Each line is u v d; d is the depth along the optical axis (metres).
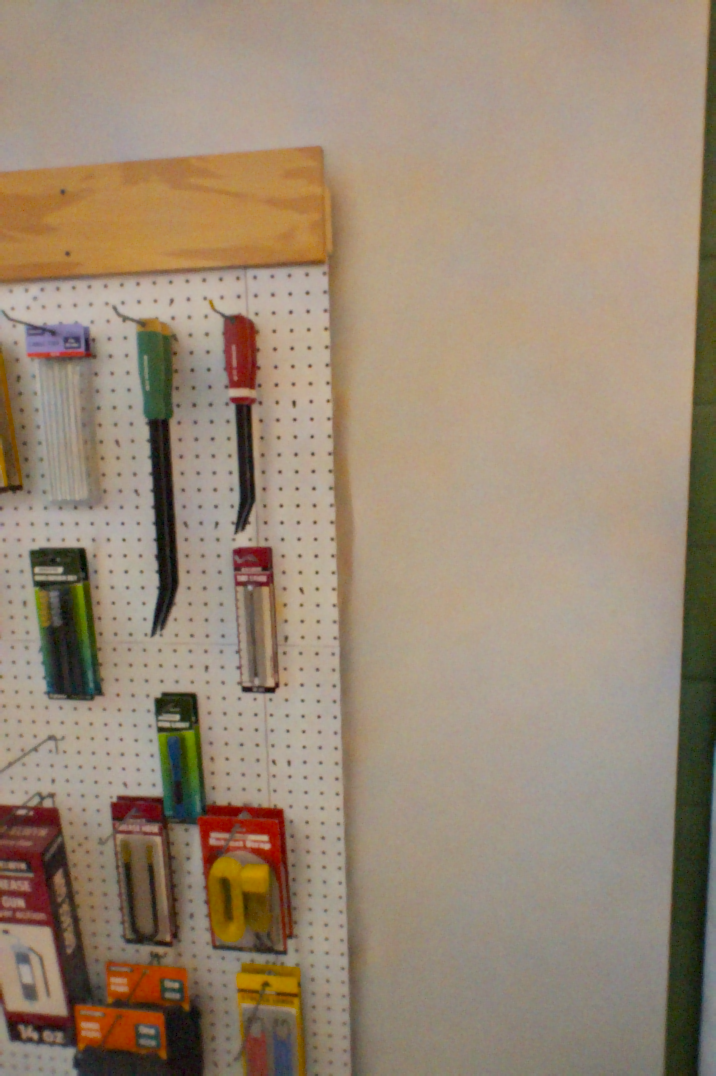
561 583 1.110
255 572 1.081
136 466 1.127
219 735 1.175
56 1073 1.322
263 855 1.116
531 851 1.181
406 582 1.144
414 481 1.119
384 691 1.176
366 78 1.043
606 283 1.037
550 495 1.092
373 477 1.127
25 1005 1.204
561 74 1.006
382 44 1.033
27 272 1.085
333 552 1.102
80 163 1.120
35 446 1.146
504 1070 1.246
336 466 1.133
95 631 1.157
